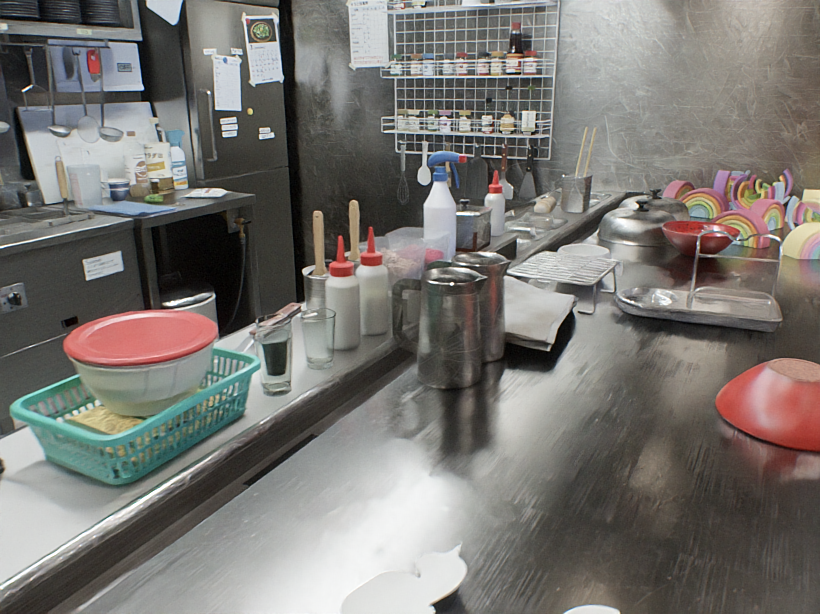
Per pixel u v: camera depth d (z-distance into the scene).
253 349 1.198
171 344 0.844
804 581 0.644
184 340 0.857
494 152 3.043
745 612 0.607
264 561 0.676
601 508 0.756
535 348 1.163
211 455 0.846
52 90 2.408
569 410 0.979
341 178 3.500
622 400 1.008
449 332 1.019
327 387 1.043
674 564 0.668
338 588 0.639
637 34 2.630
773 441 0.885
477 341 1.048
